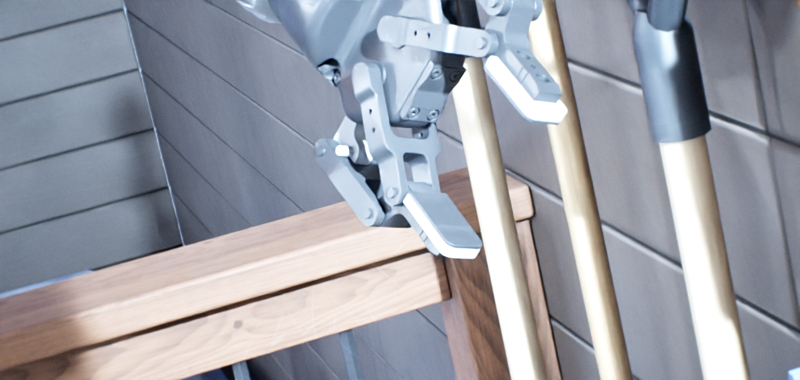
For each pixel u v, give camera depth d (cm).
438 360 264.4
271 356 411.0
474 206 201.7
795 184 140.9
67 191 495.7
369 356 310.0
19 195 492.6
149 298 194.4
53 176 494.0
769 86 140.6
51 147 492.6
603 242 162.4
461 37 89.1
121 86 494.5
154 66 465.7
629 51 165.7
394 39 91.5
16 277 496.3
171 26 420.8
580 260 162.4
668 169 138.5
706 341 141.2
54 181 494.3
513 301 185.0
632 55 165.2
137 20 473.1
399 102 92.2
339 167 95.1
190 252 205.2
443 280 207.6
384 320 291.1
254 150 361.5
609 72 171.9
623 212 178.0
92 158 495.8
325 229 202.8
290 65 307.5
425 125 94.3
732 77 146.8
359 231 199.4
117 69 493.4
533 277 207.5
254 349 203.5
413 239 200.6
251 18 328.3
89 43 490.3
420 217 90.6
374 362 307.4
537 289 207.8
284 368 398.5
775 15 136.5
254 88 343.9
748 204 150.3
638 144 169.6
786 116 139.3
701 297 140.2
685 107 136.0
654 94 136.3
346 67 95.3
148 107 497.4
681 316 171.0
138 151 498.6
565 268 199.3
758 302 153.6
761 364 156.5
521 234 206.2
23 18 484.9
